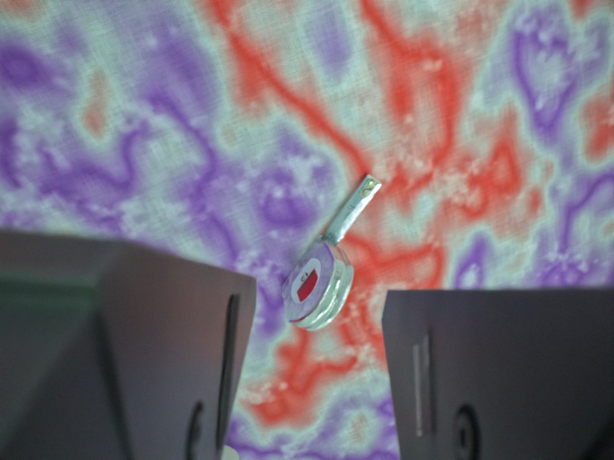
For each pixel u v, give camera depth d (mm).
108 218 268
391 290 114
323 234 307
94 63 231
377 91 272
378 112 278
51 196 255
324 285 266
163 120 251
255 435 379
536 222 346
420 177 305
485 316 54
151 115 248
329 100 267
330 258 275
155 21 229
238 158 270
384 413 405
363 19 252
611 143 330
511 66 285
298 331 340
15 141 238
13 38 218
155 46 234
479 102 291
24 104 232
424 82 276
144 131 251
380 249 324
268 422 376
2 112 231
